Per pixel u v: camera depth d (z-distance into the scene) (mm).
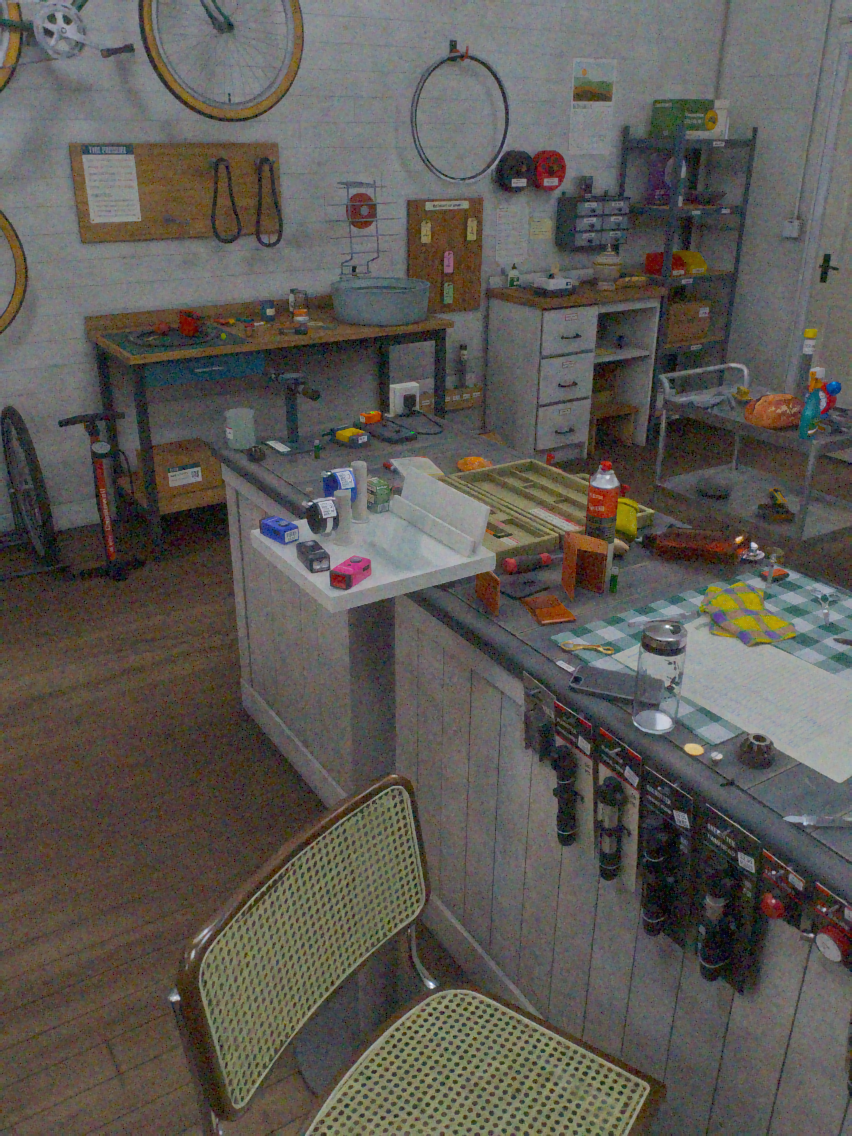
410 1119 1298
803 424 3032
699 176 5703
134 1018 1993
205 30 3979
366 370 4960
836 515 3332
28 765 2778
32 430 4176
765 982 1328
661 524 2152
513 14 4693
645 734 1404
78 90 3809
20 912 2259
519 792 1771
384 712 1580
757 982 1341
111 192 3988
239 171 4238
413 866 1440
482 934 2021
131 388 4342
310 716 2604
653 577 1897
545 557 1927
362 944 1381
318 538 1500
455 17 4540
